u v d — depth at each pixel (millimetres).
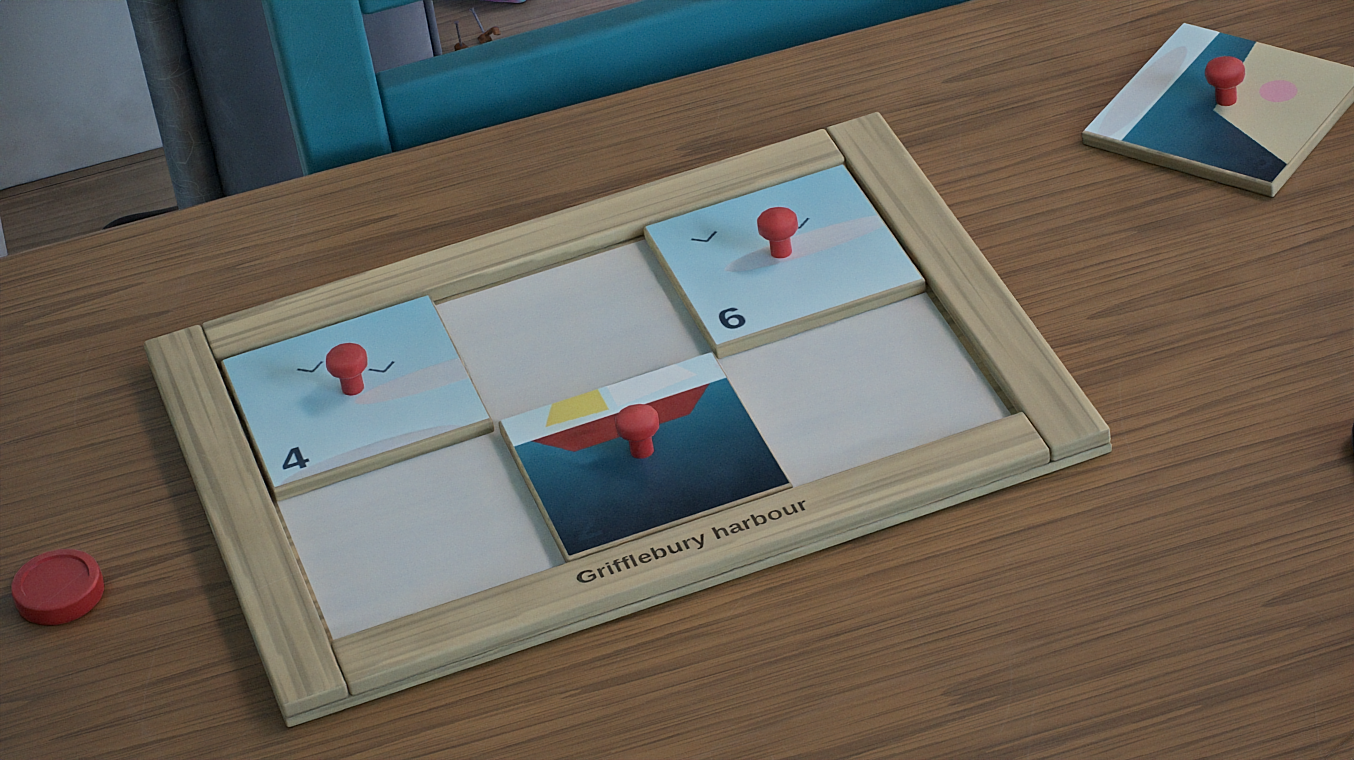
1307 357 1207
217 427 1237
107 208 2668
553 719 1118
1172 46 1350
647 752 1101
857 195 1295
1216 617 1115
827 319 1247
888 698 1106
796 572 1156
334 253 1326
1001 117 1339
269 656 1141
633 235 1301
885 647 1124
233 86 2052
